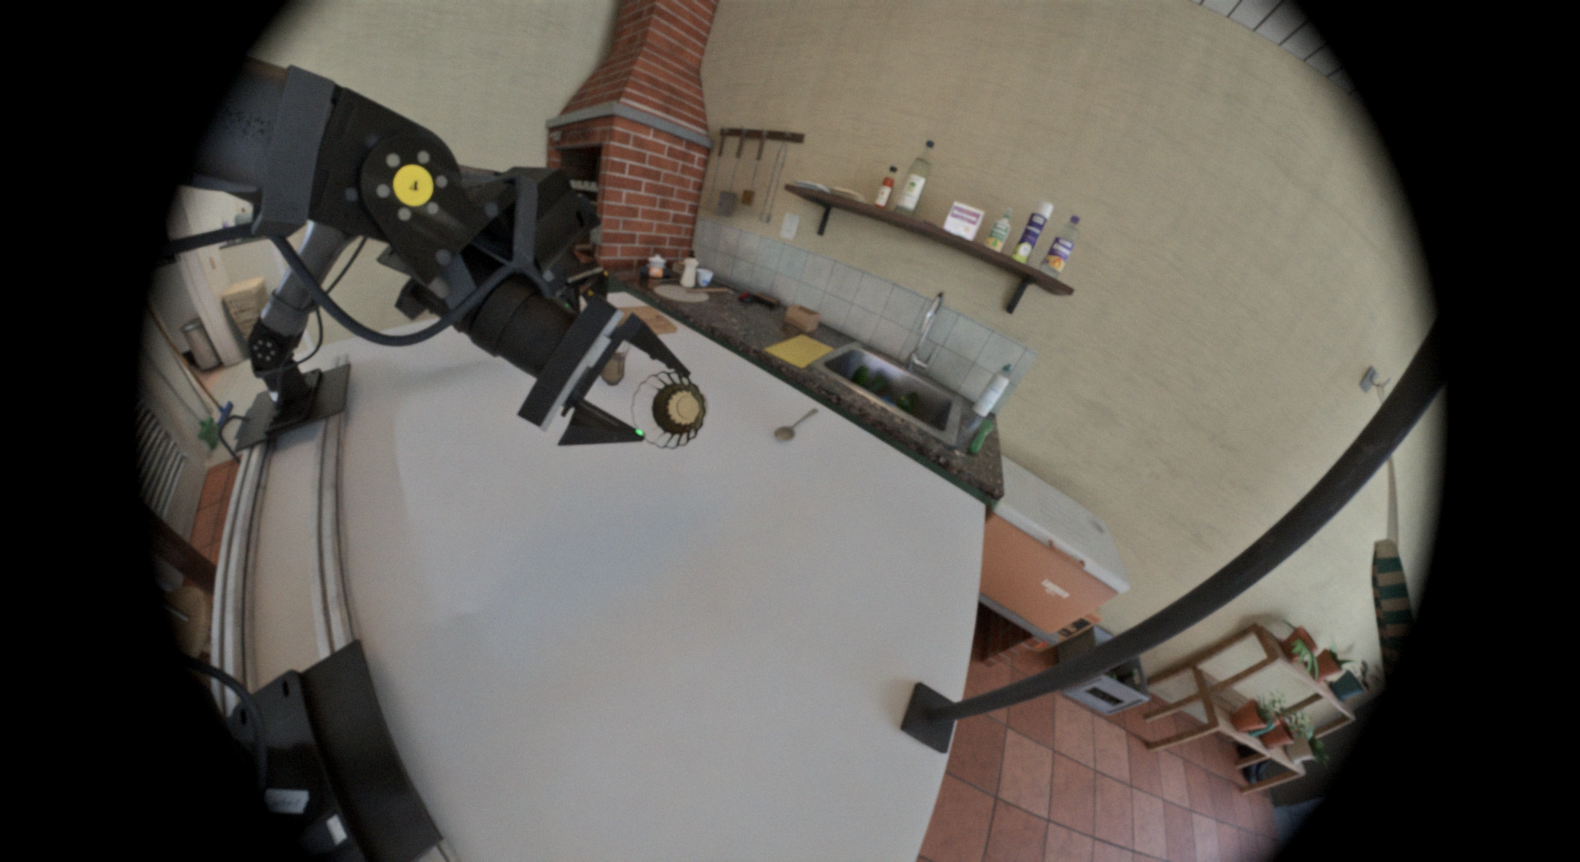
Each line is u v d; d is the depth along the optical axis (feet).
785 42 3.177
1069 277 2.773
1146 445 2.771
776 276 4.870
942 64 2.469
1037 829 1.713
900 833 0.517
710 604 1.027
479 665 0.585
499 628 0.693
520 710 0.550
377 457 0.876
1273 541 0.204
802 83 3.383
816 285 4.561
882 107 3.065
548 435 1.400
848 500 1.692
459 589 0.716
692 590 1.050
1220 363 1.992
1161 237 2.022
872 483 1.873
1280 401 1.577
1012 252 2.768
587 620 0.834
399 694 0.404
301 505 0.540
